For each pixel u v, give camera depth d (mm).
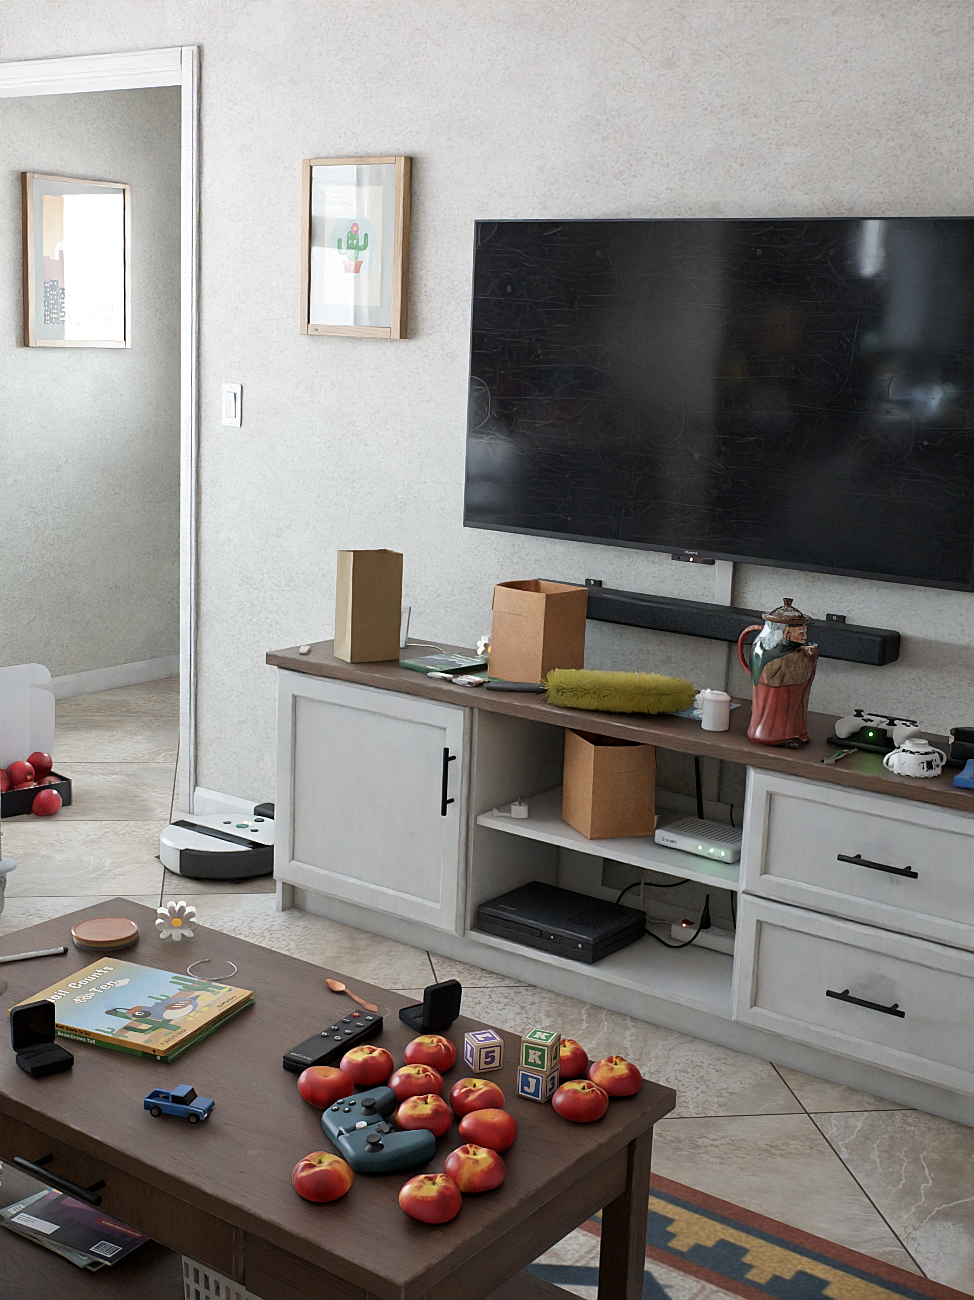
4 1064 2081
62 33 4552
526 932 3484
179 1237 1881
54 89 4709
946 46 3114
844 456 3243
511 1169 1872
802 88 3295
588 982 3450
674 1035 3316
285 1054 2097
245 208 4233
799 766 3006
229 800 4554
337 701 3689
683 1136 2901
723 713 3190
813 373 3259
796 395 3286
